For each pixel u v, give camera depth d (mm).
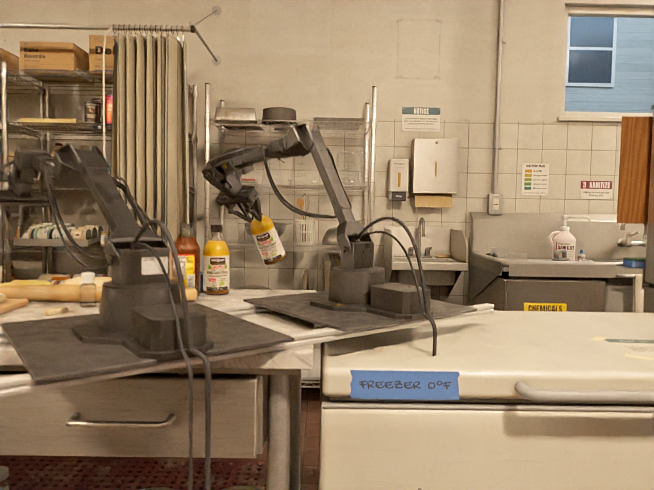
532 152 3298
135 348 749
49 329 896
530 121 3286
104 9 3223
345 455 917
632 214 1569
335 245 2872
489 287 2968
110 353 754
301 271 3328
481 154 3296
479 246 3249
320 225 3312
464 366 931
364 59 3255
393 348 1046
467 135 3288
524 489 924
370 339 1117
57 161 1016
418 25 3246
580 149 3299
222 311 1151
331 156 1287
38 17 3222
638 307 2648
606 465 923
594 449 921
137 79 2533
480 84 3270
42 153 1197
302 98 3265
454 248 3201
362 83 3263
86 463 2307
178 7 3226
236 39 3241
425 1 3238
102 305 864
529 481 923
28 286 1289
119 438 888
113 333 837
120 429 887
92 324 899
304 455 2447
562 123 3289
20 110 3254
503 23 3250
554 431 918
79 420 850
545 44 3260
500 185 3308
